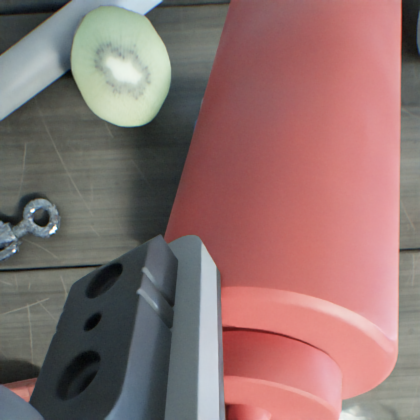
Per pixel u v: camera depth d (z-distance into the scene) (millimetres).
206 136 82
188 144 250
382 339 63
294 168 66
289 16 83
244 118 75
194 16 232
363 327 60
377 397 299
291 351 64
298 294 57
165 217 262
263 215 63
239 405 75
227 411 77
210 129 82
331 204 63
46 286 273
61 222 262
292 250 59
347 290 59
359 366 71
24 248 266
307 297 57
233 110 78
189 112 245
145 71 215
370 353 66
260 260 59
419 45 214
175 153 252
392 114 81
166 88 224
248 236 62
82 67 204
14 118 245
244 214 64
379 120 76
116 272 51
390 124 79
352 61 77
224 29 106
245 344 65
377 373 73
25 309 277
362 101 74
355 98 74
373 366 70
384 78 81
